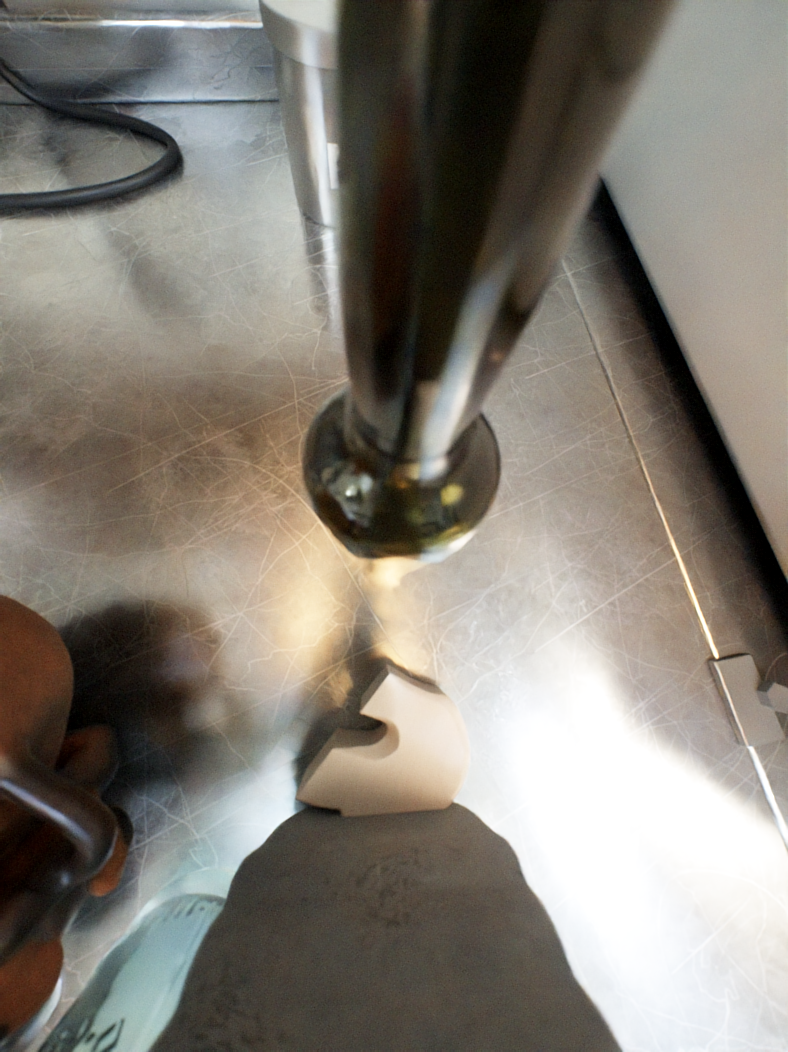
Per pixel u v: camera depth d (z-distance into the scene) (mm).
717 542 194
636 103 215
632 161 223
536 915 87
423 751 135
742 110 164
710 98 176
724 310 184
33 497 177
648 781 160
